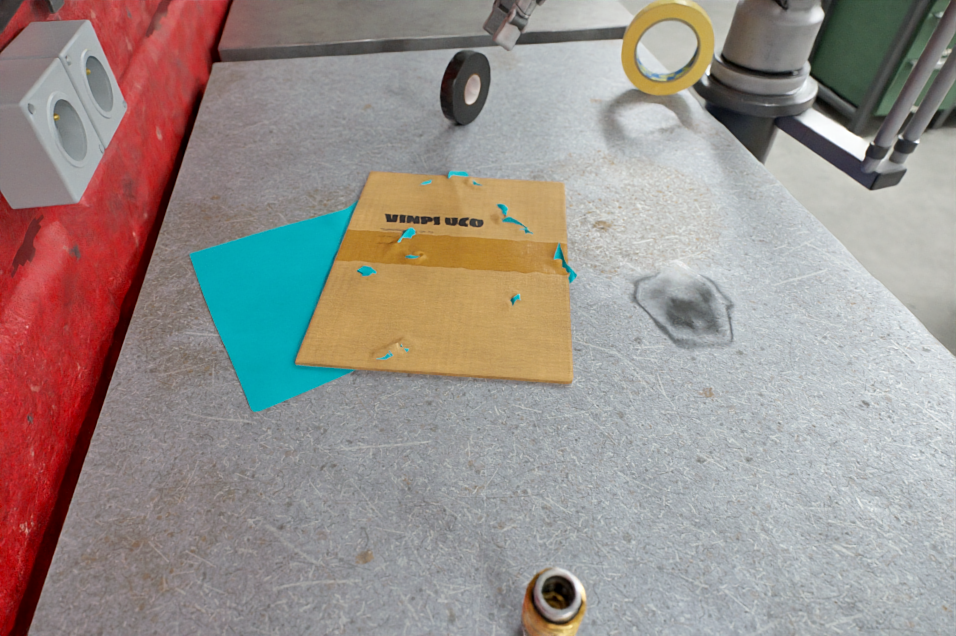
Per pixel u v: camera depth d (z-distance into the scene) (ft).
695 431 1.351
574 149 2.259
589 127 2.384
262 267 1.740
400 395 1.416
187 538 1.159
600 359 1.502
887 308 1.649
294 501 1.217
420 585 1.101
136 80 2.072
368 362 1.471
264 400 1.397
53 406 1.313
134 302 1.817
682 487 1.249
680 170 2.159
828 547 1.162
